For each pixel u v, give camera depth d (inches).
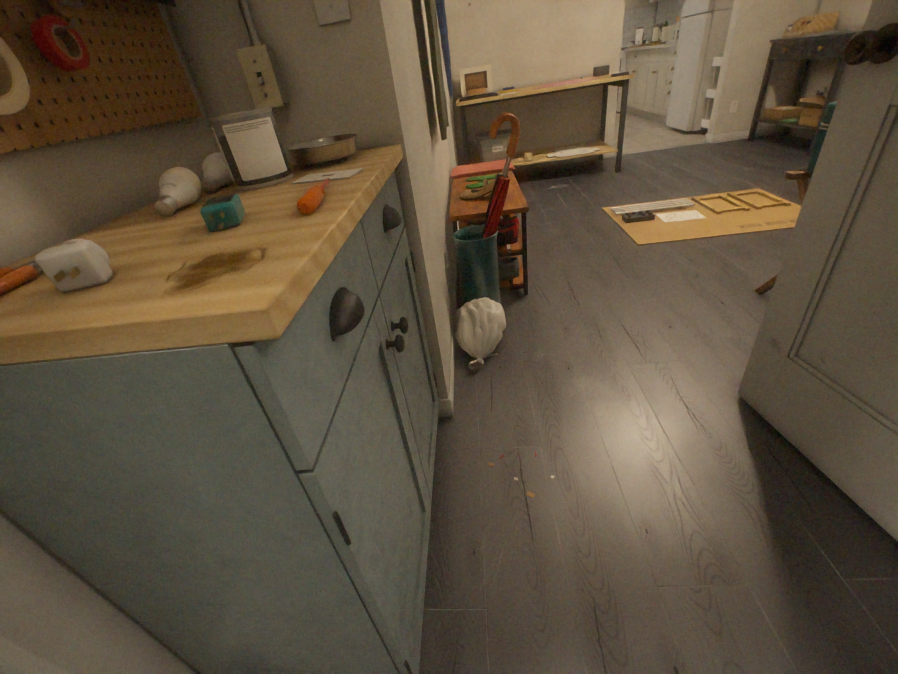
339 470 18.84
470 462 49.97
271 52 34.10
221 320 12.26
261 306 12.01
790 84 154.68
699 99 178.56
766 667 30.35
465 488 46.99
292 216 20.48
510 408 56.72
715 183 124.34
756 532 38.41
